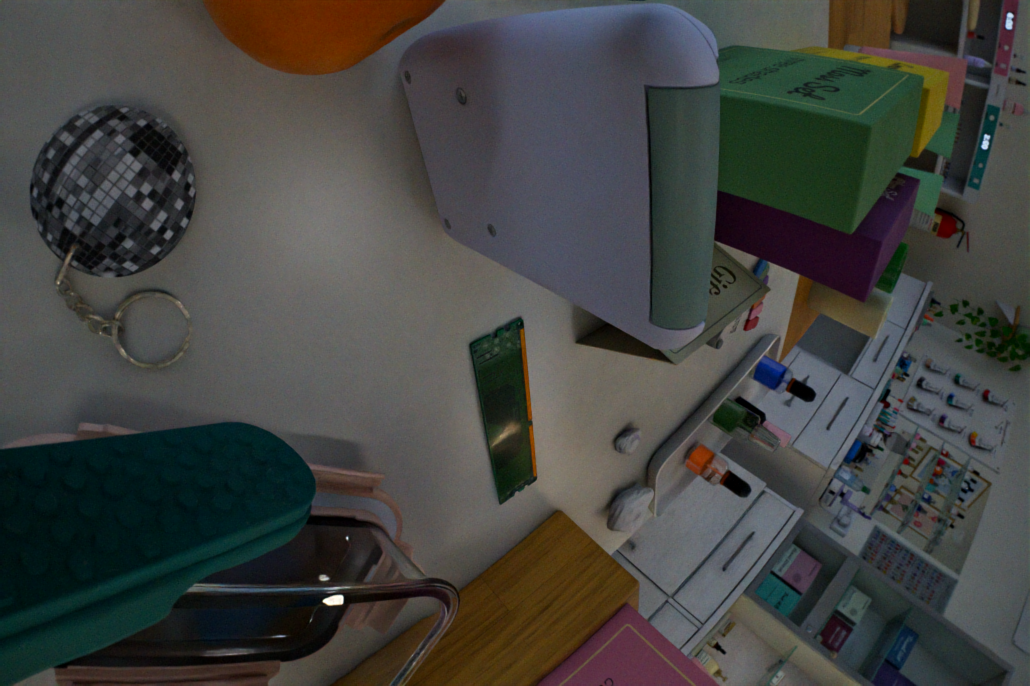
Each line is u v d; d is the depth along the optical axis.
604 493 0.401
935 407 1.879
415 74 0.131
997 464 1.534
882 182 0.158
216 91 0.110
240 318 0.147
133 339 0.125
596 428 0.334
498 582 0.322
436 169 0.155
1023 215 1.524
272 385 0.165
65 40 0.076
